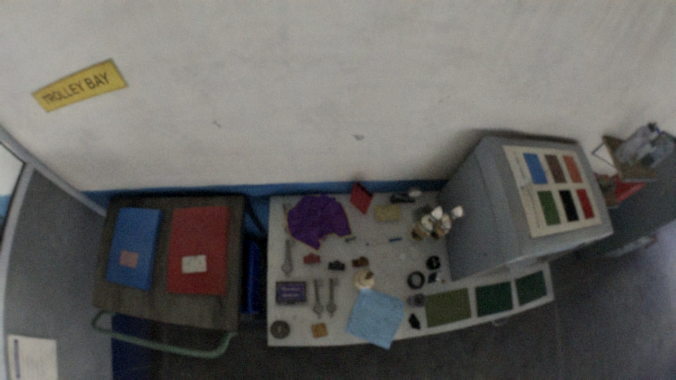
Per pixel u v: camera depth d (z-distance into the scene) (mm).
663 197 772
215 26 426
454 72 547
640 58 327
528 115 661
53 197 809
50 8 253
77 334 811
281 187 1056
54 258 778
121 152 760
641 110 512
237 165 893
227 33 446
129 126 651
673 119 471
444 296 922
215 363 1436
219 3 382
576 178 658
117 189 1005
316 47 497
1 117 436
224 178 970
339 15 429
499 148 702
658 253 1609
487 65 515
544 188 640
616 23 283
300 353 1499
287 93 613
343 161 900
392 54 513
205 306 861
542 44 425
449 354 1470
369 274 819
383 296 929
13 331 422
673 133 557
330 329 877
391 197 1062
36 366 469
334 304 906
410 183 1065
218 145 783
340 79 579
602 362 1203
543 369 1318
